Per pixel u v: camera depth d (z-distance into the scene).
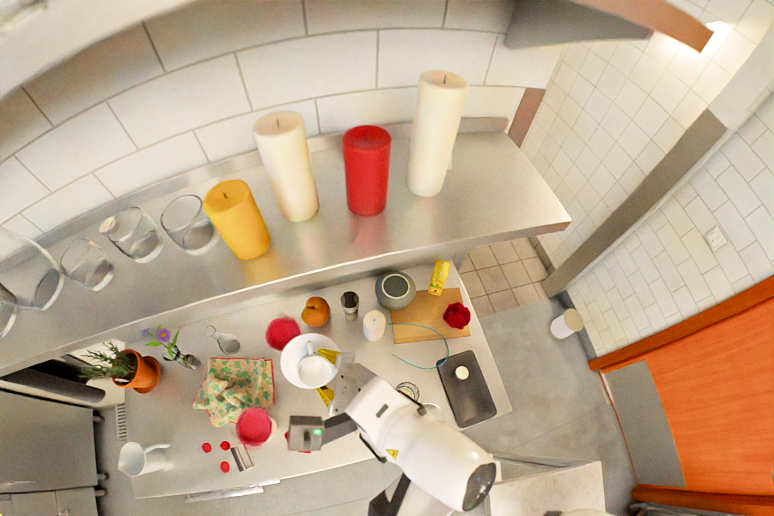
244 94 0.348
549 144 1.569
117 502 1.381
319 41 0.306
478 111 0.471
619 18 0.168
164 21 0.215
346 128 0.457
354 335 0.878
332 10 0.269
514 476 1.502
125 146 0.343
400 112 0.449
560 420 1.615
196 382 0.819
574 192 1.519
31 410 0.994
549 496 0.674
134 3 0.081
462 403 0.800
